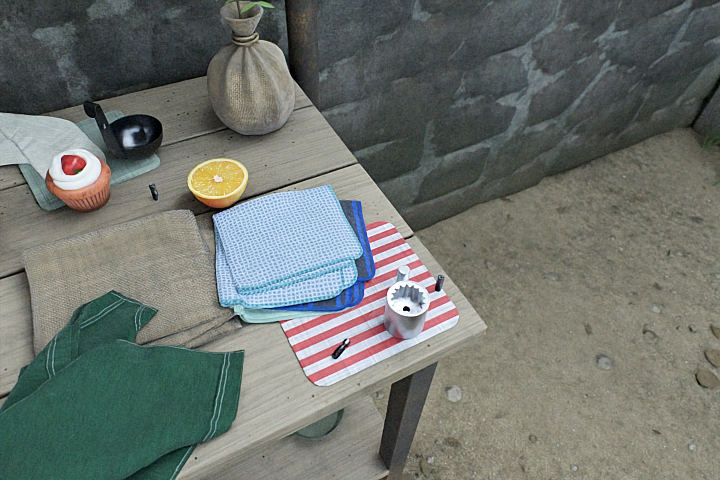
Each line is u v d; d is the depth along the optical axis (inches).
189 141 30.68
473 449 49.39
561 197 71.89
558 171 73.41
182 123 31.78
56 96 34.08
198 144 30.53
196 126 31.65
